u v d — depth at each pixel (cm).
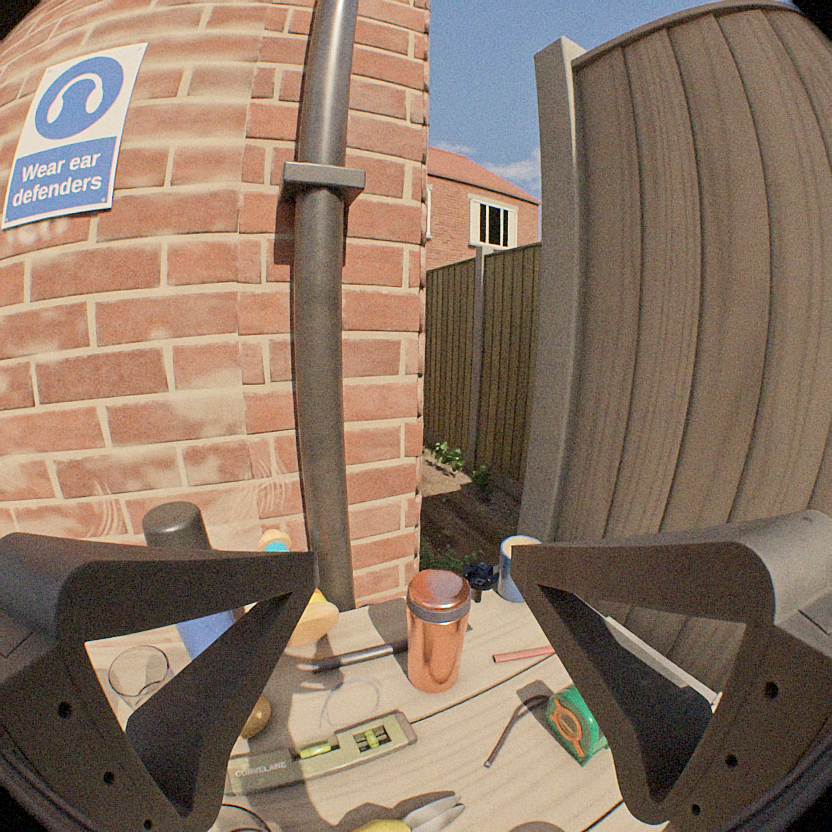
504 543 58.4
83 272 34.4
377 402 58.5
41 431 35.5
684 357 43.9
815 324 25.8
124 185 33.8
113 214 34.2
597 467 61.1
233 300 45.2
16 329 30.8
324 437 47.6
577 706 28.3
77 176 29.4
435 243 816.7
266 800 21.9
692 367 42.7
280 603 7.3
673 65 31.0
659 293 46.5
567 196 56.5
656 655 39.8
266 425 51.2
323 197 39.8
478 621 51.3
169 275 40.3
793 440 30.0
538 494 73.3
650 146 41.2
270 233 45.2
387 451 61.3
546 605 7.2
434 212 795.5
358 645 46.1
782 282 29.1
